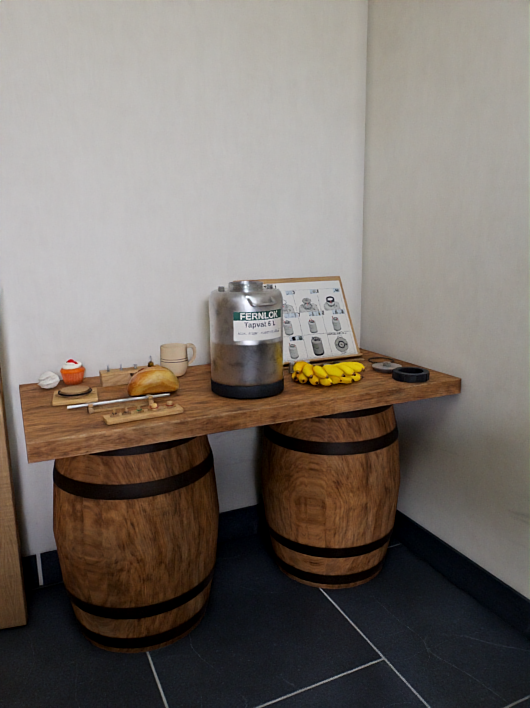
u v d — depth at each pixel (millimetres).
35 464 1855
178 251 1929
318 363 1991
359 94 2113
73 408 1521
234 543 2186
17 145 1667
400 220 2010
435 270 1872
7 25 1602
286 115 2005
